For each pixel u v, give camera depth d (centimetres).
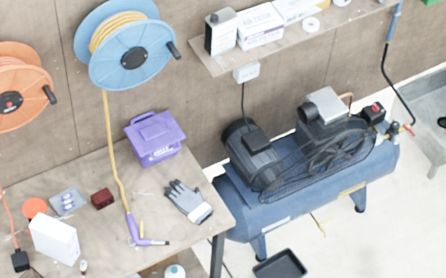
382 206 438.1
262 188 376.4
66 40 286.2
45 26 275.9
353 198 433.6
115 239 321.5
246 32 312.9
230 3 316.7
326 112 361.7
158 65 293.6
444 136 446.7
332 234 427.3
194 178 338.9
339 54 386.9
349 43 384.0
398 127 388.8
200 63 332.5
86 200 330.8
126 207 327.5
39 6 267.7
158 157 326.6
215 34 305.1
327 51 379.4
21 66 260.9
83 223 324.9
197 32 319.9
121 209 329.2
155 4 295.4
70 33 284.6
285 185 377.9
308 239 425.0
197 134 376.8
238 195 377.7
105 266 314.8
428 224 433.1
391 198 441.2
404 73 435.7
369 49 397.7
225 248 420.1
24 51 272.3
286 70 373.9
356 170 396.6
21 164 326.8
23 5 263.9
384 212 436.1
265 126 403.2
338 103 364.8
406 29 401.2
